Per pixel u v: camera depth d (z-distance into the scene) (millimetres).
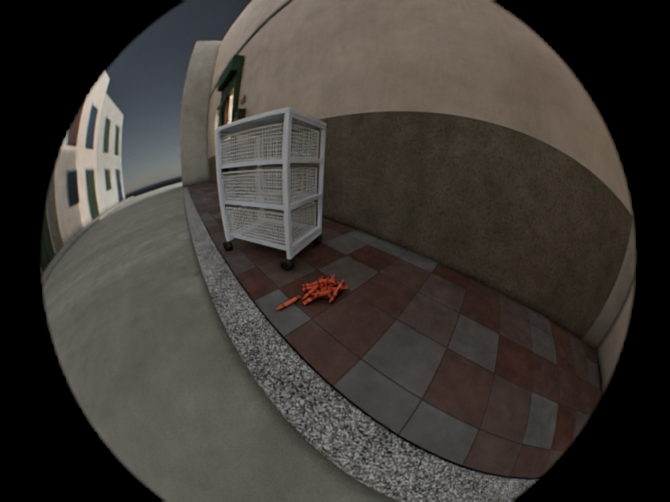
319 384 367
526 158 418
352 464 196
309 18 642
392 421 283
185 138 3589
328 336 499
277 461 232
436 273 831
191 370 396
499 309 589
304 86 1088
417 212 928
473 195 682
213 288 617
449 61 419
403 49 519
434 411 290
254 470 191
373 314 586
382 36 522
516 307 588
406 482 142
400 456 204
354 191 1176
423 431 250
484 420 226
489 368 363
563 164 265
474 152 598
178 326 529
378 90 765
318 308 596
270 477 184
